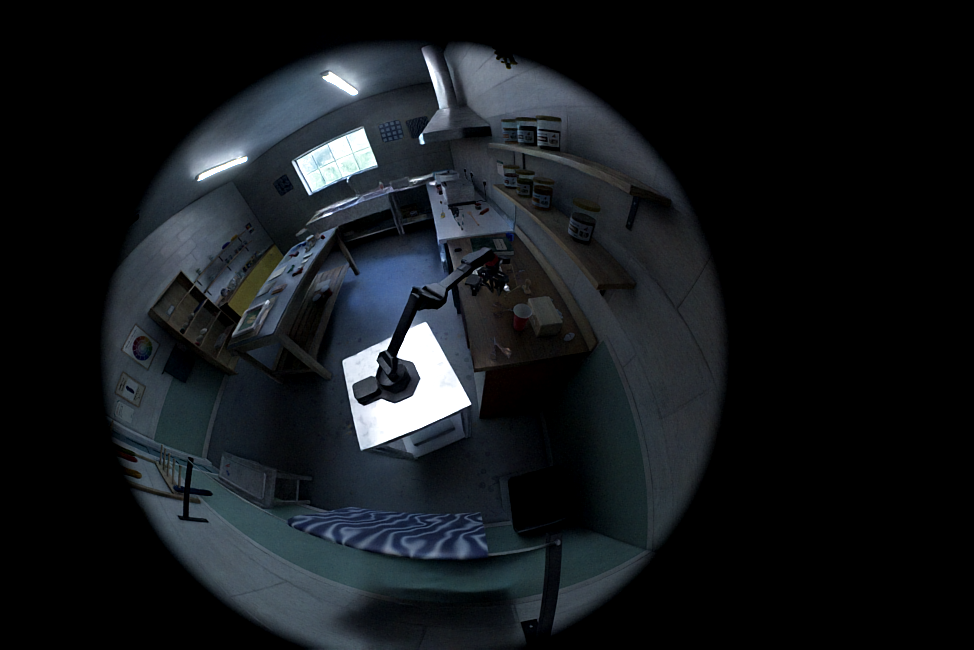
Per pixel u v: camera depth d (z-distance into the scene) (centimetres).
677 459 19.0
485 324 89.7
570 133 31.9
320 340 211.4
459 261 120.0
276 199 305.0
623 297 44.0
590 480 62.7
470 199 167.6
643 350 37.8
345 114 181.9
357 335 234.9
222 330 269.4
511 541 69.2
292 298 160.7
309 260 196.9
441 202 188.9
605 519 42.9
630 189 16.9
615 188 29.4
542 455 122.4
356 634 14.4
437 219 165.6
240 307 268.2
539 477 104.2
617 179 18.7
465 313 96.0
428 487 132.6
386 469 147.3
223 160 120.8
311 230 334.3
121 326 77.9
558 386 100.8
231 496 90.9
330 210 334.4
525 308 77.5
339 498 139.9
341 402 191.4
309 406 198.2
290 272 196.6
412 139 236.9
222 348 244.3
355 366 98.3
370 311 252.0
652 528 17.5
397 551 24.2
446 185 166.7
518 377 87.9
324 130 202.3
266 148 191.6
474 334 88.3
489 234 134.7
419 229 354.5
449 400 77.7
